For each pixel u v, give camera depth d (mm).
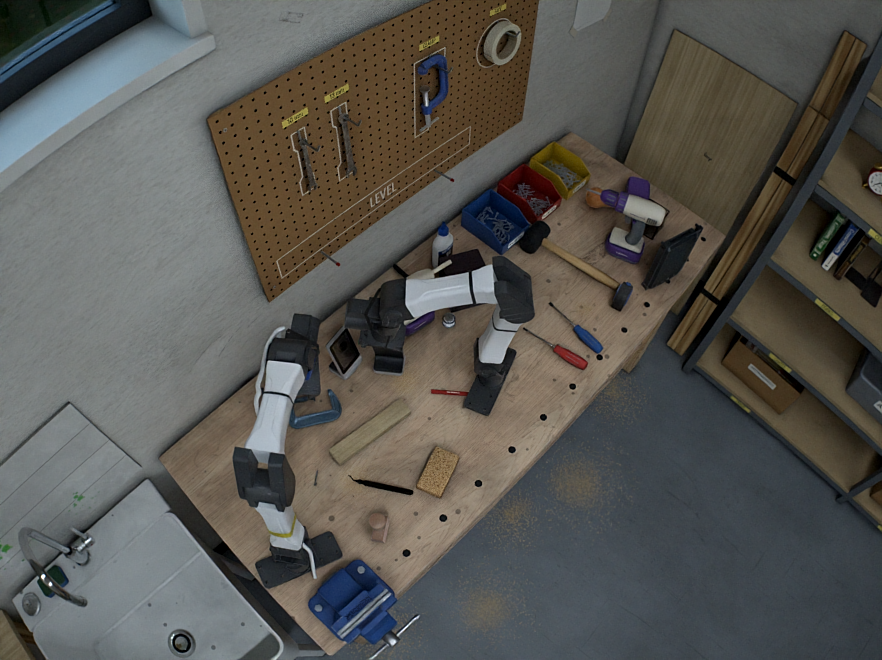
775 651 1969
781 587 2112
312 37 1029
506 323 1310
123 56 828
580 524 2289
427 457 1497
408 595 2145
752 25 1766
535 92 1775
